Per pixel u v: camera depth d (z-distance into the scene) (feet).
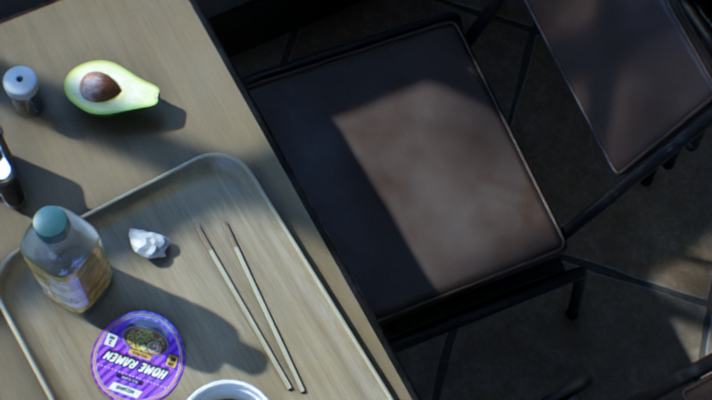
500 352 6.278
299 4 6.573
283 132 4.912
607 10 4.369
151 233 3.734
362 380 3.712
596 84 4.532
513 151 5.040
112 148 3.919
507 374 6.238
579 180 6.720
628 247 6.602
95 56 4.037
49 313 3.673
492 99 5.126
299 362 3.714
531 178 5.008
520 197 4.945
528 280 4.972
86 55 4.034
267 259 3.828
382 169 4.909
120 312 3.702
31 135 3.901
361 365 3.714
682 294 6.542
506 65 6.942
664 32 4.128
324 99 4.991
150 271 3.764
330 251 3.880
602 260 6.552
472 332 6.301
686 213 6.726
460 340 6.276
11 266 3.690
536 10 4.767
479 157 4.998
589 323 6.403
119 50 4.057
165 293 3.743
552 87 6.925
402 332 4.819
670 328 6.451
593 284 6.491
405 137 4.985
